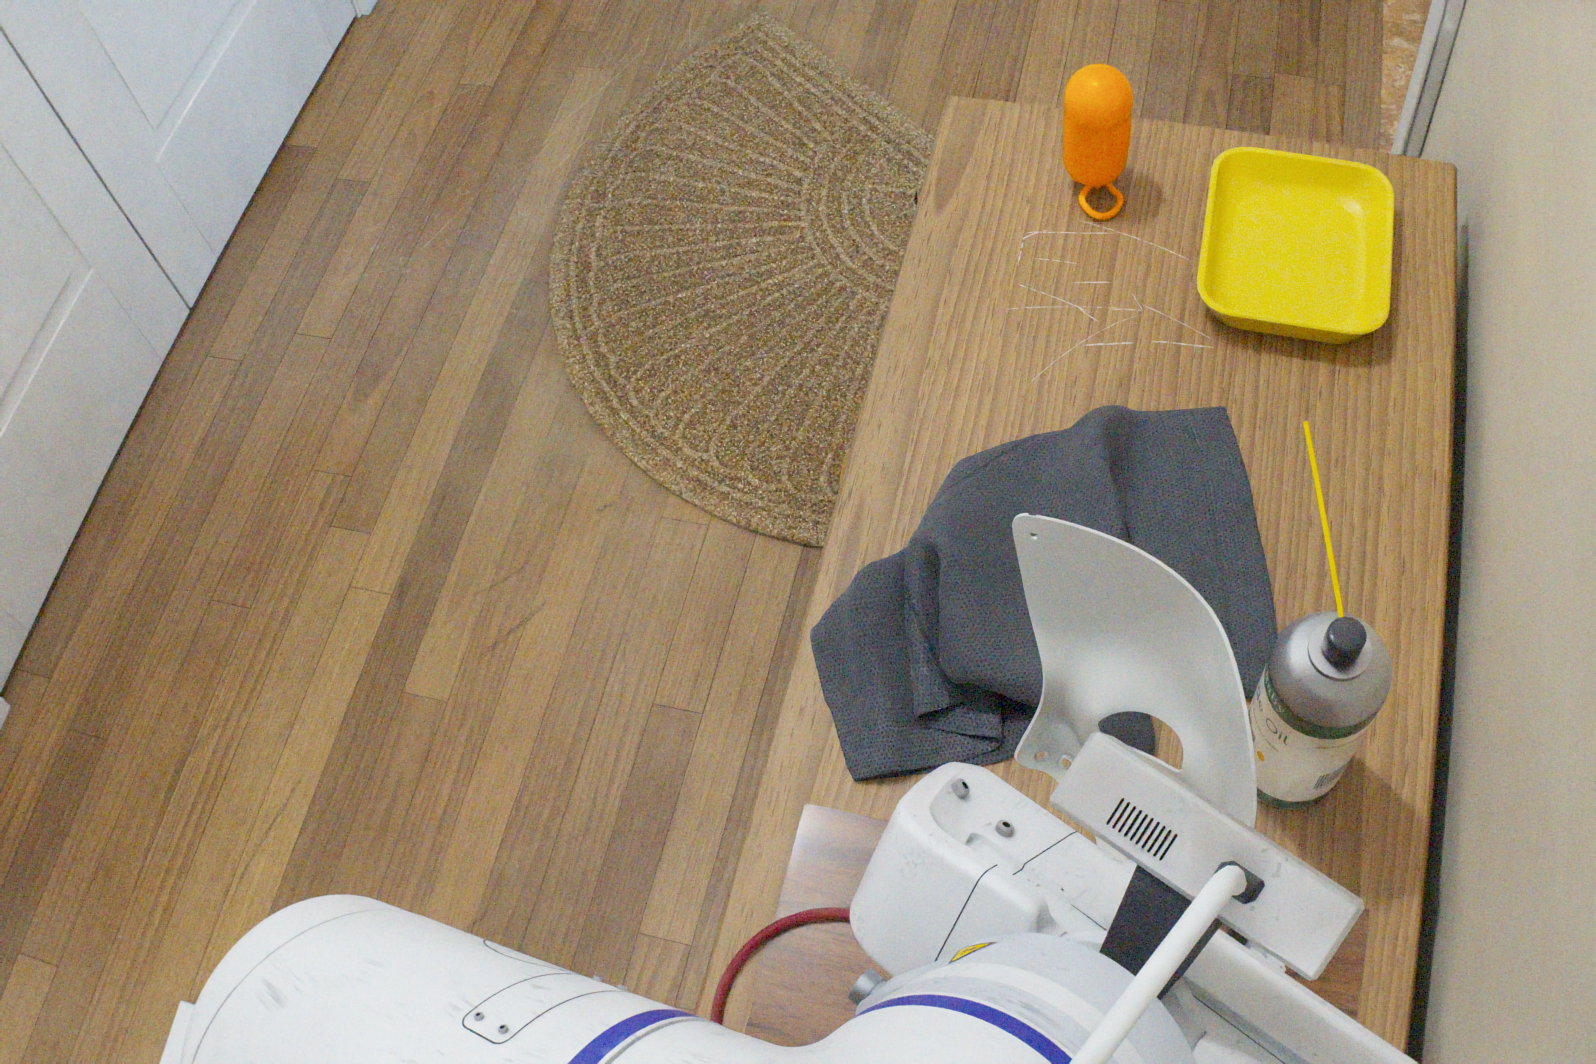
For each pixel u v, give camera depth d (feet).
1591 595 1.842
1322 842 2.318
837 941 2.324
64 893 5.218
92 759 5.483
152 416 6.273
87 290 5.788
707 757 5.243
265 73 6.716
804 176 6.477
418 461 5.996
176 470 6.114
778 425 5.862
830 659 2.549
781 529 5.623
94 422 5.971
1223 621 2.500
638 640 5.497
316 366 6.300
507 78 7.047
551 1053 1.158
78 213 5.649
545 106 6.920
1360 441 2.668
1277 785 2.271
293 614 5.707
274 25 6.707
